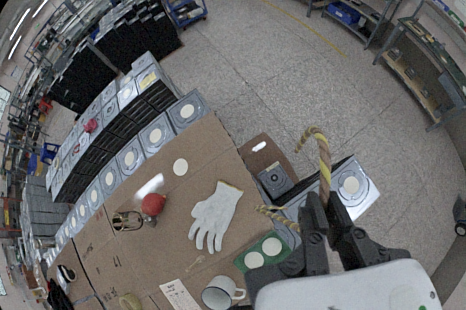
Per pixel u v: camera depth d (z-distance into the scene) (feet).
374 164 4.781
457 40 2.157
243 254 1.369
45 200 3.520
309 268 0.249
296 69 5.632
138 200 1.631
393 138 4.936
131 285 1.387
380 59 5.745
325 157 0.417
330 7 5.594
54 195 2.013
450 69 2.664
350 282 0.195
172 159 1.723
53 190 2.034
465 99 2.550
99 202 1.670
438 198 4.325
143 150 1.827
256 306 0.185
